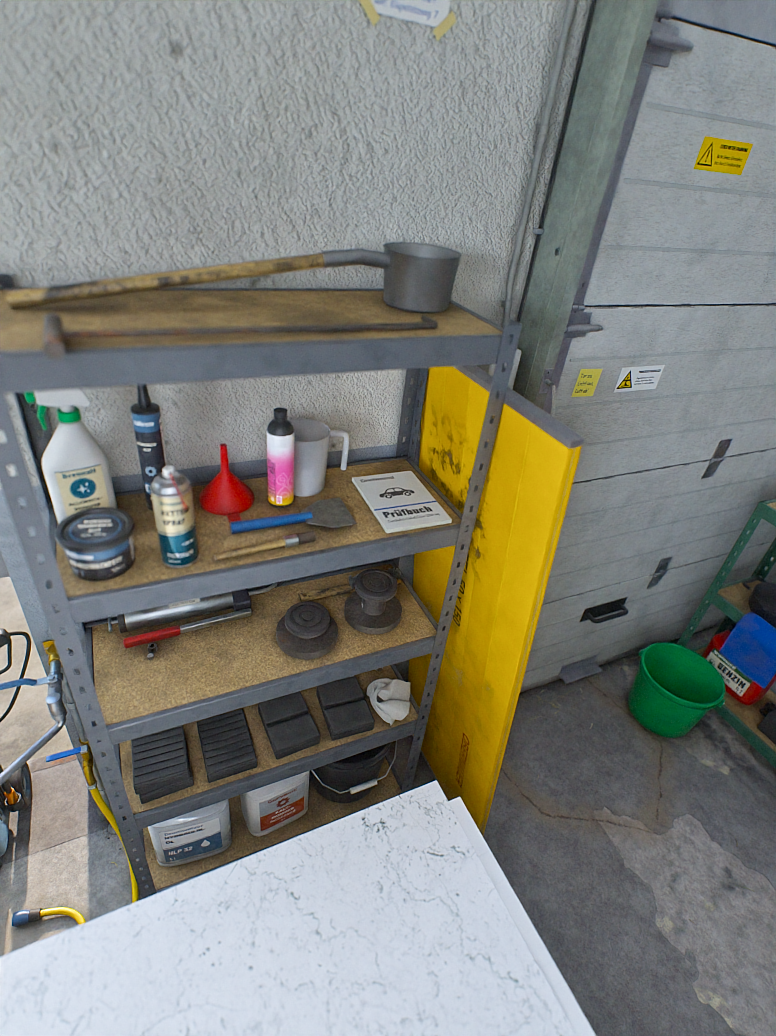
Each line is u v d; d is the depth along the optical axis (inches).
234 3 32.09
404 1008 35.40
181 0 31.13
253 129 35.81
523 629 45.74
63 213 34.21
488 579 49.16
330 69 35.70
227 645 50.49
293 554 40.98
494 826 73.45
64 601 34.55
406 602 57.53
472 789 65.69
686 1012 59.30
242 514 44.43
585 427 61.41
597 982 60.67
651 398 63.19
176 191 35.99
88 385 28.23
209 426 45.92
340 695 61.46
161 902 38.77
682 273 54.61
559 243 46.64
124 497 44.70
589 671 94.27
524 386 53.61
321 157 38.27
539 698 91.29
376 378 49.77
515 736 85.02
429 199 42.80
